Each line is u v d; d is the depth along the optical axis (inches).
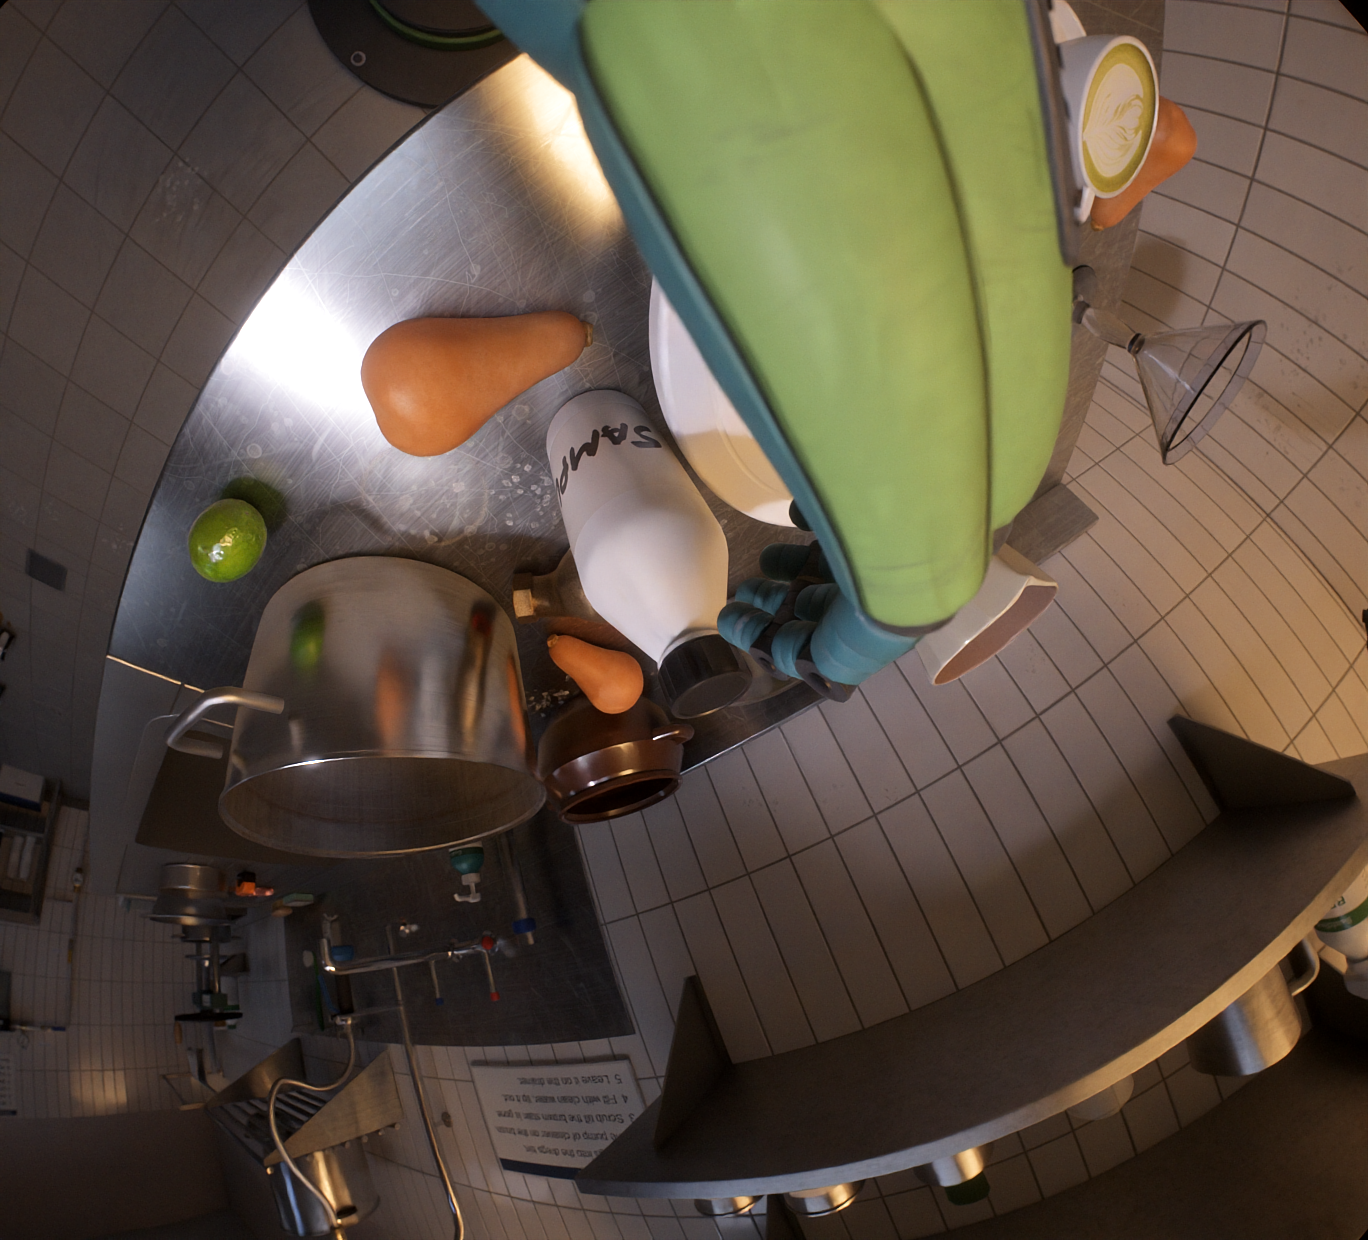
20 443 13.94
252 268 19.22
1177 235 10.14
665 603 6.38
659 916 23.40
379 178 4.36
